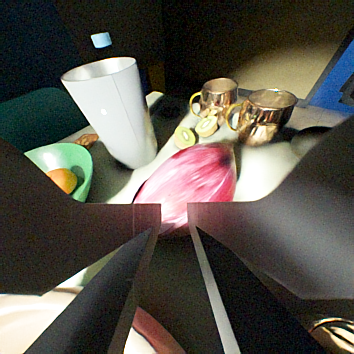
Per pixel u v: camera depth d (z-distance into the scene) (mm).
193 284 174
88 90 178
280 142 314
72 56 1264
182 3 1820
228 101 312
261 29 1482
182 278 179
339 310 146
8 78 1065
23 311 81
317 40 1283
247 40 1613
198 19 1811
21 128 470
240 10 1499
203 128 333
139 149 275
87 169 282
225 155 182
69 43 1210
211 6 1641
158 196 157
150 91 2289
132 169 316
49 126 520
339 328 92
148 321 82
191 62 2243
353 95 838
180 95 2317
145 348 64
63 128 553
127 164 301
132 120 228
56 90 496
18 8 952
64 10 1379
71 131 576
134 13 1810
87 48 1644
